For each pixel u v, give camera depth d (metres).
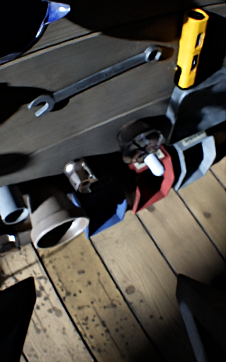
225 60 0.555
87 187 0.588
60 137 0.490
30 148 0.470
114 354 0.677
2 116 0.382
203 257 0.803
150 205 0.866
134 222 0.841
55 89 0.396
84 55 0.373
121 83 0.458
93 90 0.438
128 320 0.719
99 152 0.596
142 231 0.830
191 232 0.835
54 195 0.558
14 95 0.365
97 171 0.658
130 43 0.396
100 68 0.408
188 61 0.448
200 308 0.091
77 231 0.611
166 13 0.384
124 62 0.415
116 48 0.391
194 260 0.798
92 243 0.825
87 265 0.778
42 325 0.698
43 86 0.380
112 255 0.794
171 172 0.722
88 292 0.746
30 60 0.334
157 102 0.557
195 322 0.094
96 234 0.819
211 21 0.437
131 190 0.732
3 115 0.382
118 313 0.726
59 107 0.430
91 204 0.781
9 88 0.351
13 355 0.084
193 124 0.685
